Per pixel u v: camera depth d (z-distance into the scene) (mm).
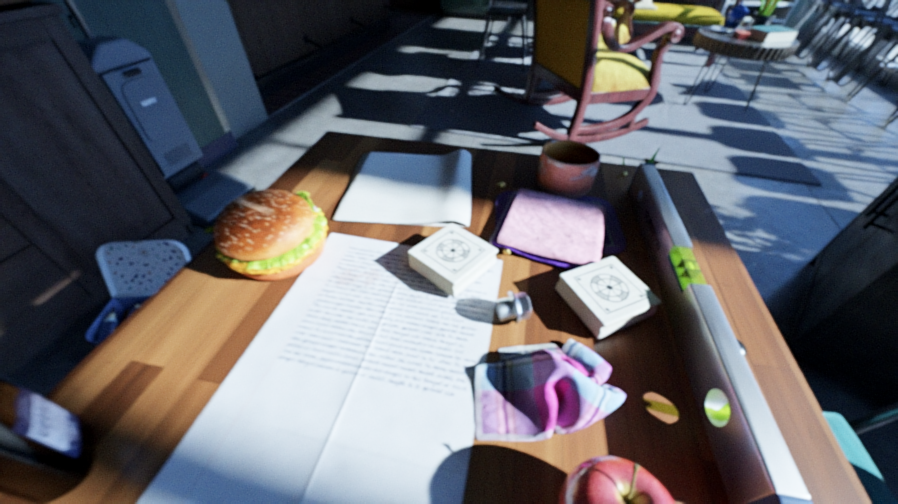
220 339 364
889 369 1000
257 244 378
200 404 316
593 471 232
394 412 314
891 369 997
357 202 530
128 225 1329
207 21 1964
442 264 404
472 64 3471
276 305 397
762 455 247
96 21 1425
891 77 3271
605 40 1866
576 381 296
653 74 2089
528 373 328
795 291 1434
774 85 3239
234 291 410
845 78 3427
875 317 965
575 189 534
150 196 1384
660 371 348
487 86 3036
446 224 503
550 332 378
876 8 3441
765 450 249
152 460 284
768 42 2398
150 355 350
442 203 523
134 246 1210
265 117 2505
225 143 2117
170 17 1686
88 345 1196
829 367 1102
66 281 1173
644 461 290
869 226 1199
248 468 280
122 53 1312
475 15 4976
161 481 273
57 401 316
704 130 2488
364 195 544
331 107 2677
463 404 320
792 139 2440
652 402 325
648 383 338
